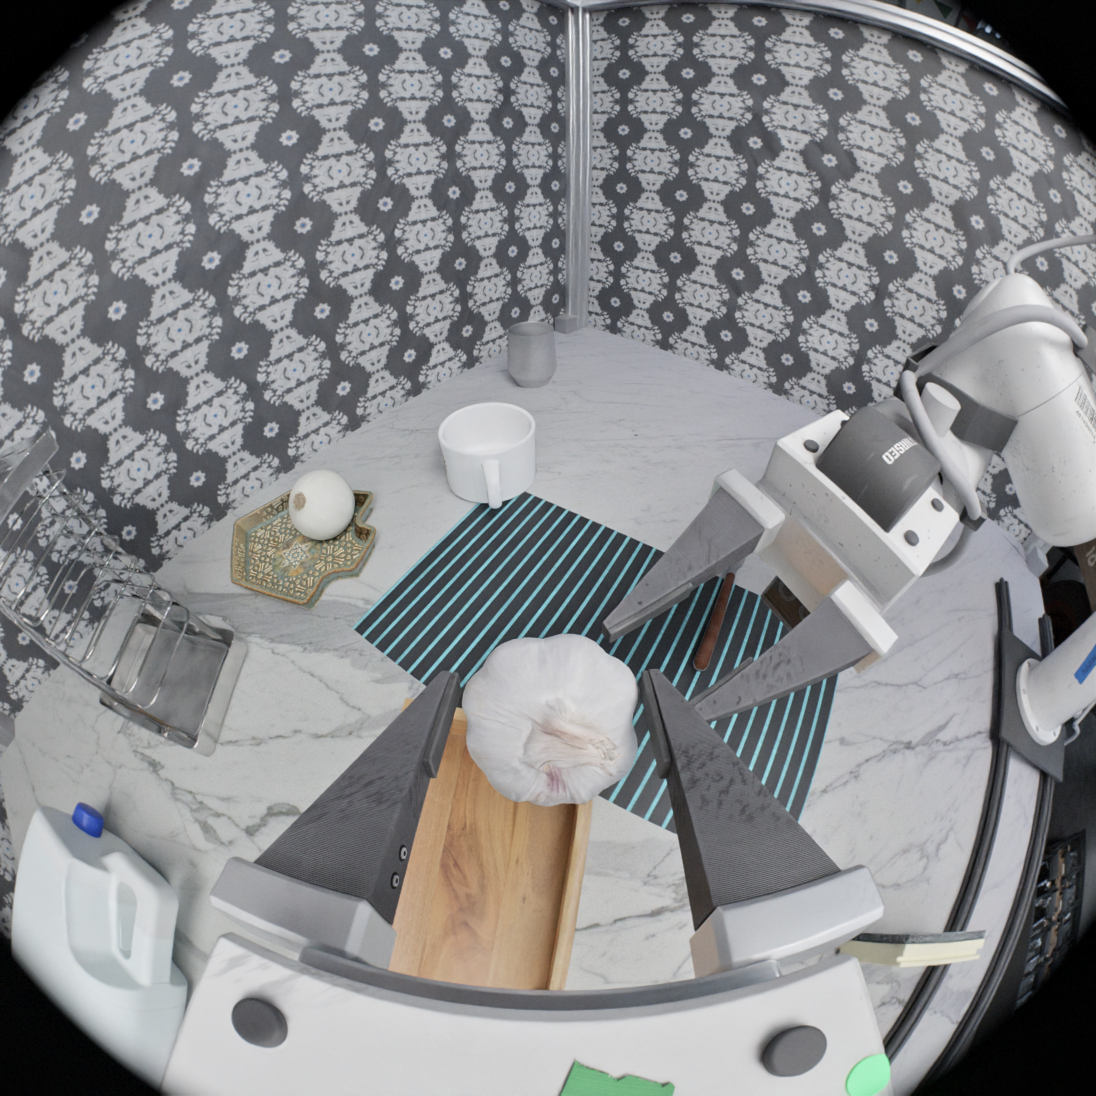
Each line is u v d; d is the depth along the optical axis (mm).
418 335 649
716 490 154
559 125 568
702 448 597
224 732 311
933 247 347
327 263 456
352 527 489
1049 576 801
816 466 123
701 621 400
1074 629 542
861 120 285
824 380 639
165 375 356
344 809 64
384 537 486
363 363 596
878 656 101
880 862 209
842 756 289
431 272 596
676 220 634
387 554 468
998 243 249
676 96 445
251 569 444
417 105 380
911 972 112
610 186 661
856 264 467
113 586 388
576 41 413
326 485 432
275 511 501
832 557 123
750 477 553
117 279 242
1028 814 165
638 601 127
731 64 340
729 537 136
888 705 314
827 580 129
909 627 372
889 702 316
